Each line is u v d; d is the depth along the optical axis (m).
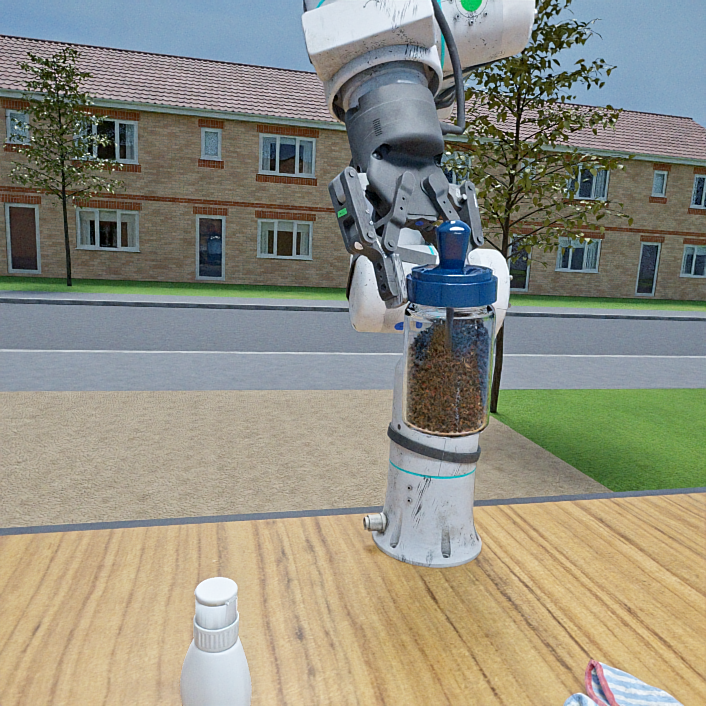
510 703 0.538
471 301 0.401
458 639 0.625
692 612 0.695
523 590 0.724
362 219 0.416
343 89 0.465
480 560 0.791
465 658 0.596
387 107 0.435
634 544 0.859
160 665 0.564
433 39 0.433
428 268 0.427
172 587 0.694
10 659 0.562
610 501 1.012
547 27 3.742
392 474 0.805
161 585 0.697
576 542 0.856
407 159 0.456
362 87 0.451
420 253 0.731
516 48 0.575
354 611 0.665
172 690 0.533
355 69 0.435
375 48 0.429
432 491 0.768
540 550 0.827
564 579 0.754
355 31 0.417
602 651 0.617
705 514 0.977
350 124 0.458
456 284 0.397
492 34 0.552
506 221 4.125
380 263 0.428
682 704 0.547
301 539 0.825
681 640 0.642
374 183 0.435
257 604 0.669
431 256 0.732
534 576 0.758
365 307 0.719
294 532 0.844
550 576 0.760
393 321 0.736
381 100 0.437
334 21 0.421
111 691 0.529
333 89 0.454
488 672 0.577
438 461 0.760
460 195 0.491
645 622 0.671
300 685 0.547
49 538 0.793
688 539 0.883
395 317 0.731
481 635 0.633
